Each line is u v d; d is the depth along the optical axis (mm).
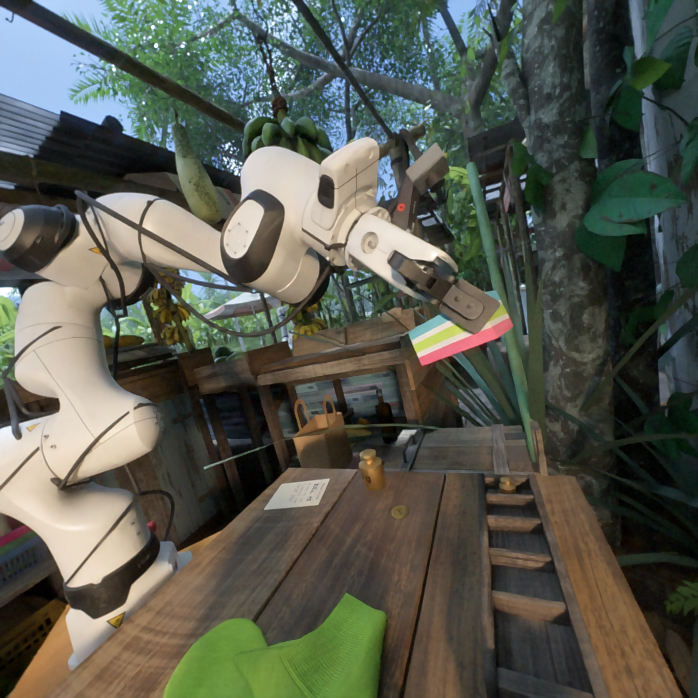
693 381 1110
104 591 412
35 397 1172
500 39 1005
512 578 259
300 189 321
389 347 1210
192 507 1635
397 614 261
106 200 442
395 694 207
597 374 1016
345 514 414
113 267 464
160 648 286
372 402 2335
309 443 1097
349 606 277
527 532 298
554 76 910
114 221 424
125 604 427
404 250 260
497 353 1687
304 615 282
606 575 249
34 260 429
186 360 1726
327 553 351
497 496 341
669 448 982
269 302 7446
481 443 885
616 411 1182
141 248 428
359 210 307
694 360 1098
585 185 936
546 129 952
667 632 731
